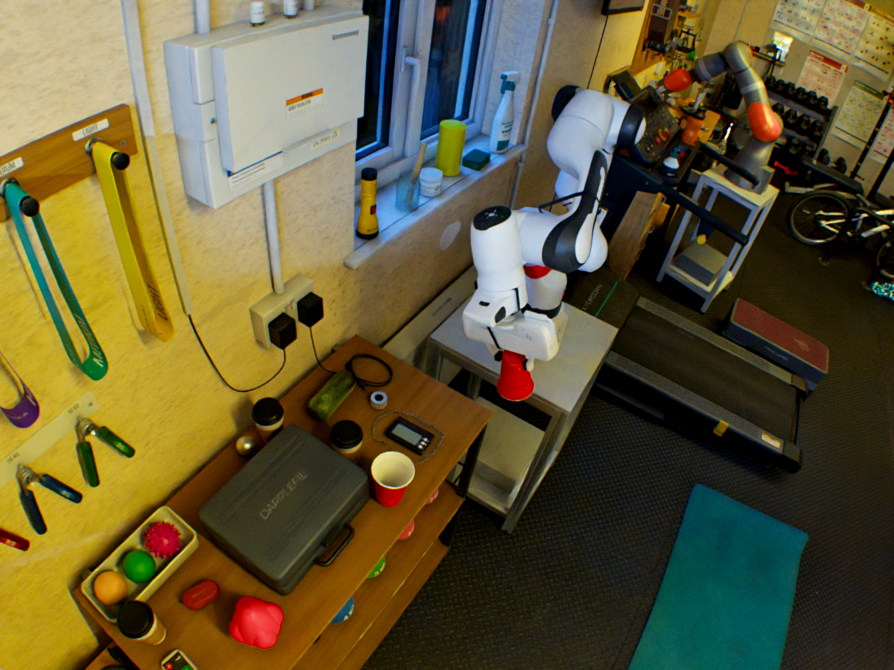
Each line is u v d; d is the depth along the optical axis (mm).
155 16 530
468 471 1377
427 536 1375
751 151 2502
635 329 2621
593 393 2462
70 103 493
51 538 726
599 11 1873
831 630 1659
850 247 3766
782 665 1559
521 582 1762
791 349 2604
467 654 1553
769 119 2318
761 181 2545
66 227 567
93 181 575
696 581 1804
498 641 1596
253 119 644
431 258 1637
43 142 473
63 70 464
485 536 1880
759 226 2873
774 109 5261
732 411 2295
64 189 541
